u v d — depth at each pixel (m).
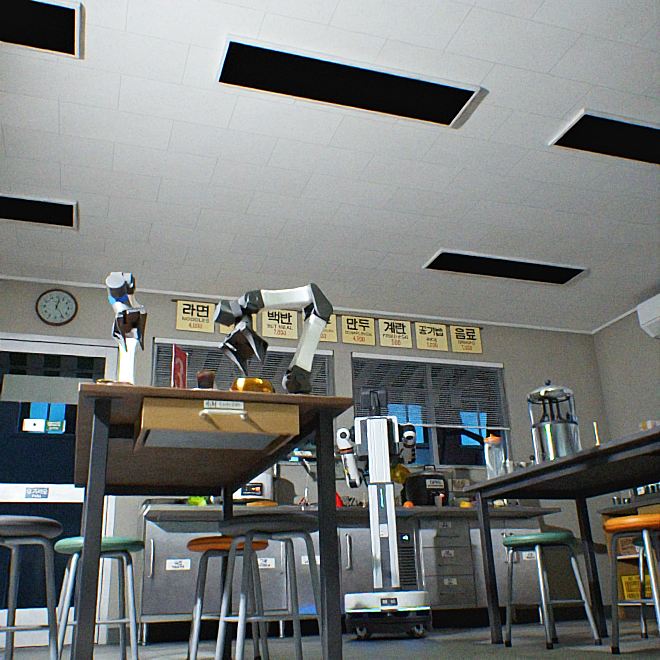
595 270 6.050
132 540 2.689
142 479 3.057
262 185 4.638
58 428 5.483
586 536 3.835
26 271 5.676
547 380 3.491
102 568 5.233
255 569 2.803
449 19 3.365
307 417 2.143
